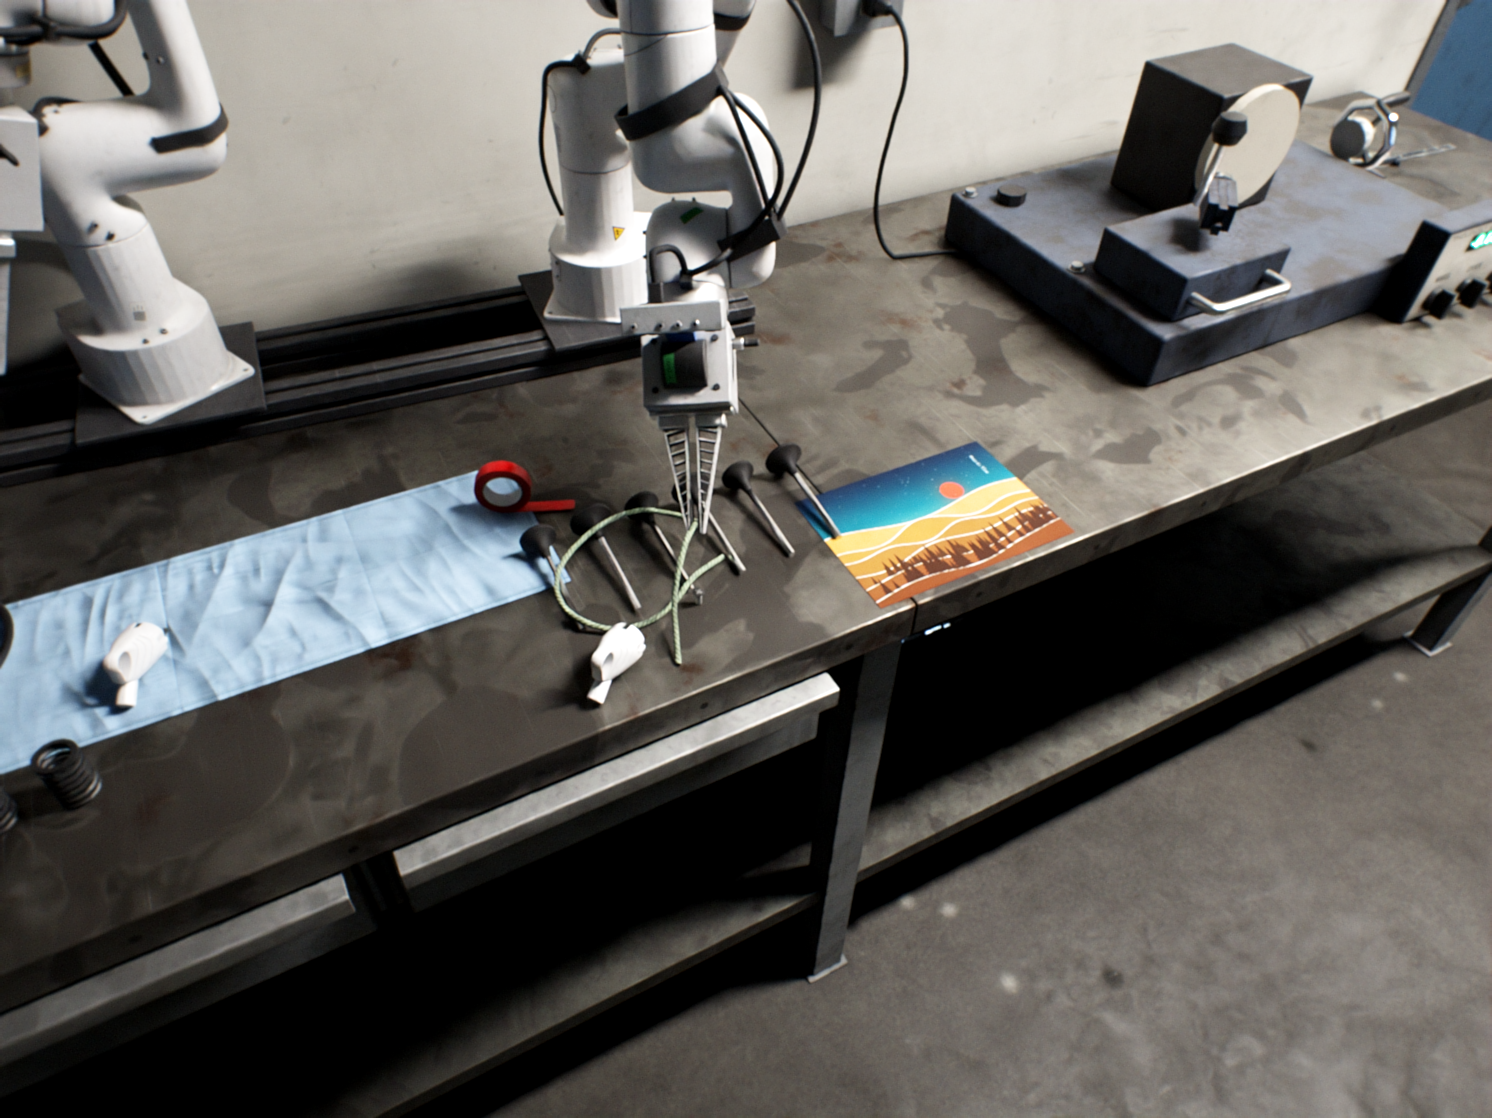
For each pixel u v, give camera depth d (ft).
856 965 5.308
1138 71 5.472
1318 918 5.572
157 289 3.389
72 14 2.218
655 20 2.730
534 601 3.163
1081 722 5.361
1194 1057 5.039
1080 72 5.286
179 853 2.535
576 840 3.193
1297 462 3.837
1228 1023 5.160
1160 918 5.542
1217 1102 4.898
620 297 3.964
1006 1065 4.983
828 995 5.195
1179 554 6.292
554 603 3.159
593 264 3.863
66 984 2.447
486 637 3.054
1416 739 6.439
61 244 3.220
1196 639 5.798
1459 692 6.718
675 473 3.176
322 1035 4.155
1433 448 8.566
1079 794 6.079
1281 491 6.746
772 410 3.901
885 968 5.302
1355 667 6.844
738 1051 4.993
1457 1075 5.026
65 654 2.965
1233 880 5.714
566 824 3.108
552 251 3.925
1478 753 6.378
